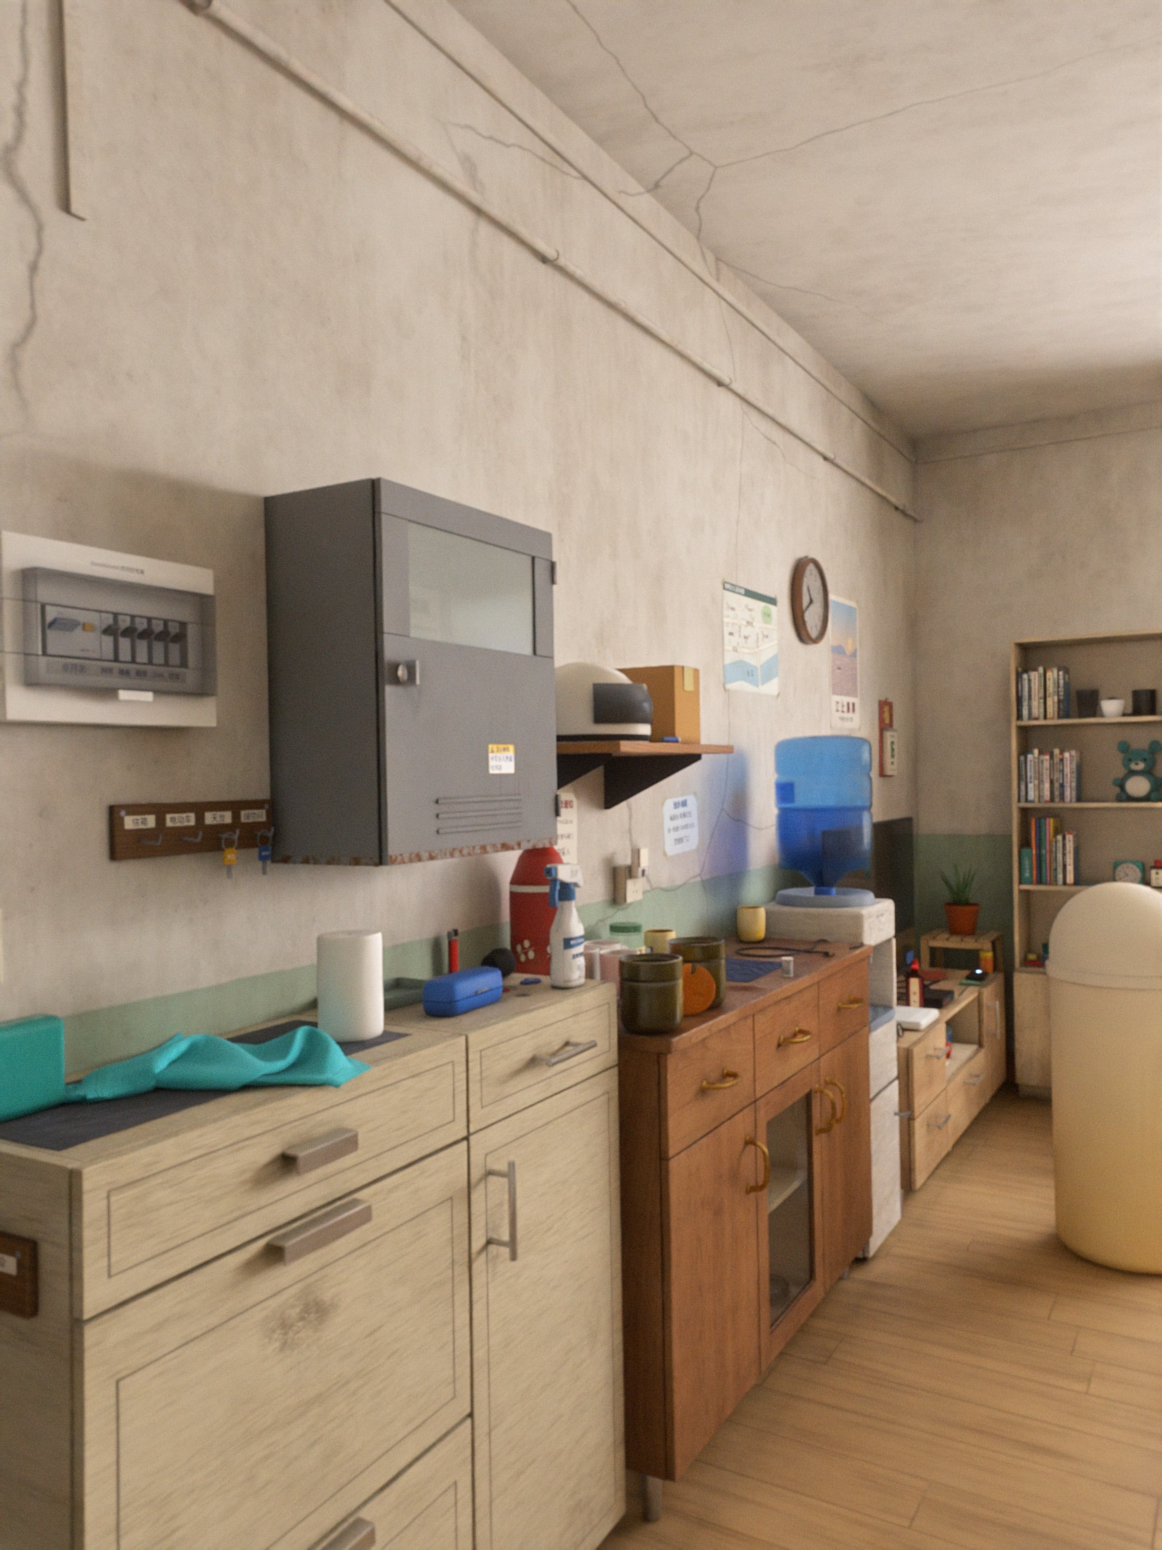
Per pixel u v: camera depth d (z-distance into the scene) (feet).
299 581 5.507
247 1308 4.088
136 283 5.001
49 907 4.602
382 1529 4.703
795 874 12.036
